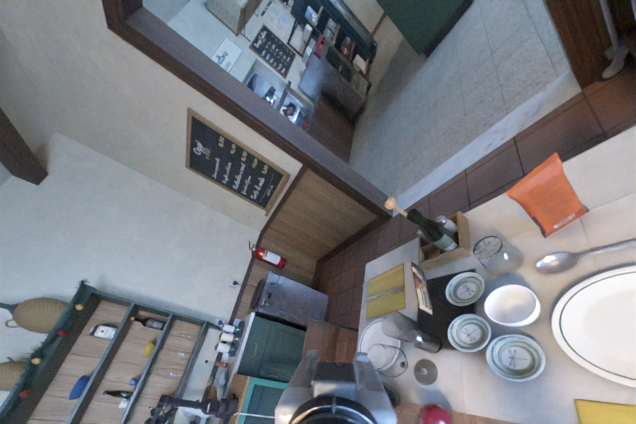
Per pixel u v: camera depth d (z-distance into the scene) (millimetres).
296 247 3103
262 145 1820
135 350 1965
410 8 2492
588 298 397
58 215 1924
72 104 1789
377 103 3781
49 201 1915
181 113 1700
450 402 537
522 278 501
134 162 2224
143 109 1724
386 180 2628
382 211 2227
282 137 1727
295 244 3039
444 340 600
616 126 1029
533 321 458
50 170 1968
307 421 137
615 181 427
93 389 1695
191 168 2137
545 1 975
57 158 2014
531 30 1617
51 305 1595
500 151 1489
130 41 1350
